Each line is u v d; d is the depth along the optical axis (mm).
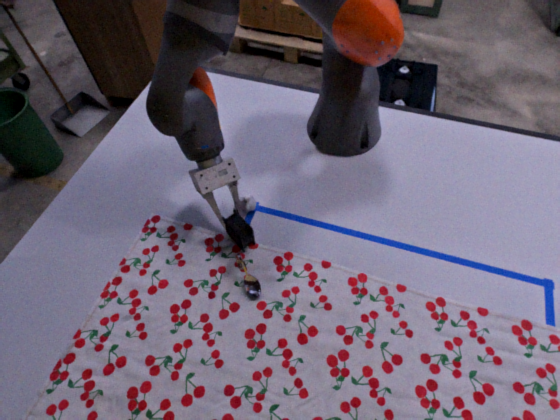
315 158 1146
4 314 890
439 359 816
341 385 791
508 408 761
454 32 2953
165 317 878
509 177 1092
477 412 758
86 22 2020
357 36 815
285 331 855
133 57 2153
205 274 937
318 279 925
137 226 1021
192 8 666
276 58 2805
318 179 1101
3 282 936
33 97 2604
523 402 767
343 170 1118
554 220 1008
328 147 1143
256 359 823
